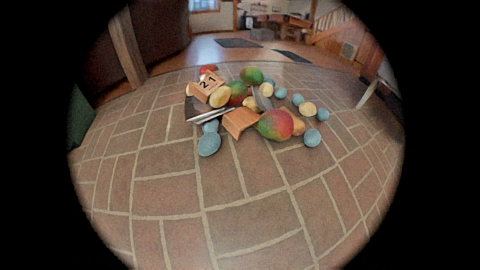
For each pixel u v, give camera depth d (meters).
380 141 0.371
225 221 0.227
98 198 0.199
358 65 1.970
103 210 0.181
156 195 0.251
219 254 0.177
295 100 0.462
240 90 0.381
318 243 0.173
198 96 0.378
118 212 0.196
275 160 0.328
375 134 0.405
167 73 0.759
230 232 0.211
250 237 0.204
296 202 0.250
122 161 0.301
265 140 0.373
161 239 0.182
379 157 0.309
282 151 0.347
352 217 0.193
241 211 0.243
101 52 0.399
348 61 2.268
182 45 1.065
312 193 0.261
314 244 0.174
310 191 0.265
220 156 0.335
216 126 0.352
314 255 0.154
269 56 1.049
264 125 0.315
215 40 1.785
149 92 0.584
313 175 0.294
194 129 0.398
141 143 0.354
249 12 4.411
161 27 0.688
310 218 0.220
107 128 0.400
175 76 0.704
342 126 0.428
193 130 0.395
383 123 0.485
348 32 1.742
